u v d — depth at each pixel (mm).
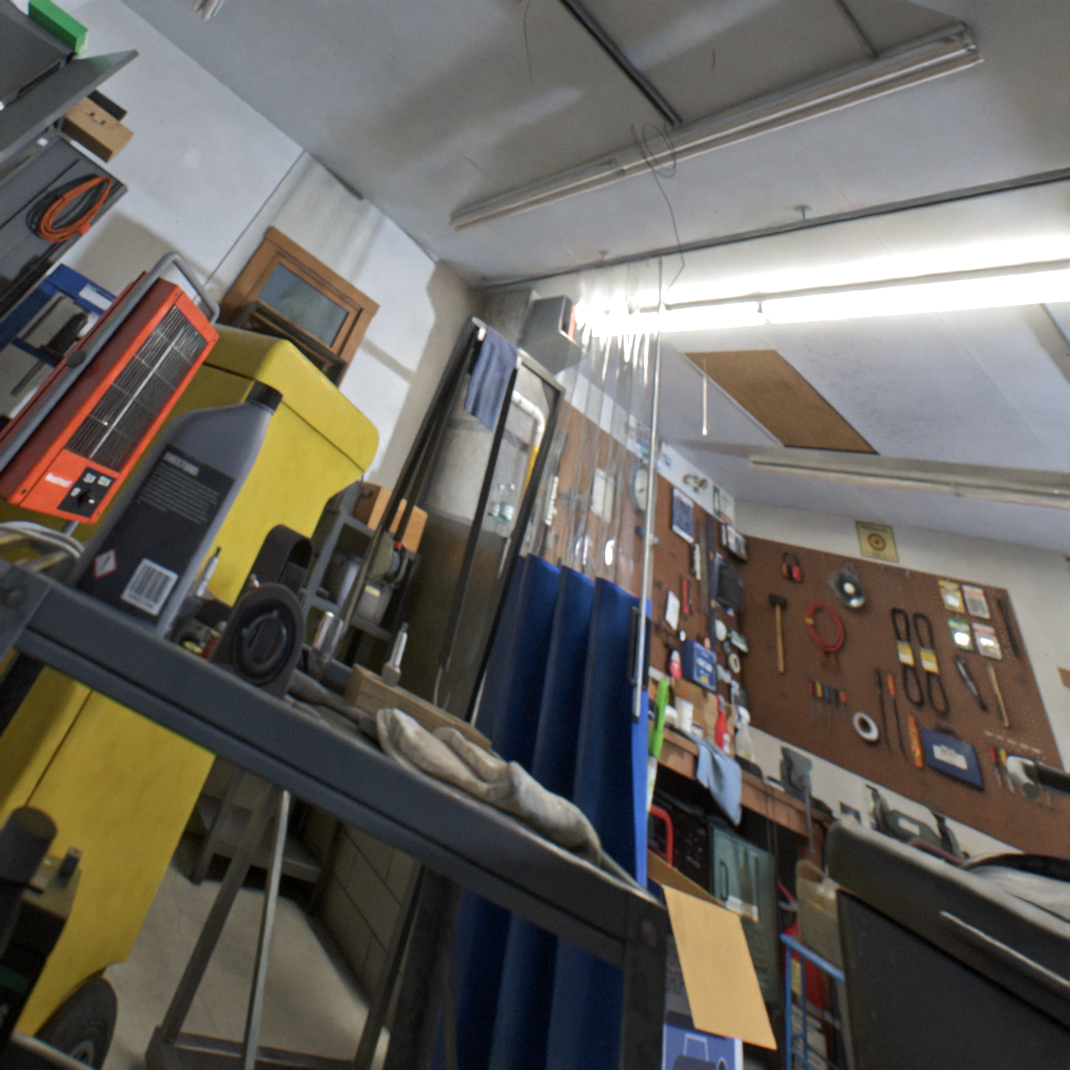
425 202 3286
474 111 2547
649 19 1878
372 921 1747
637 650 1612
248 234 2946
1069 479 2815
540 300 3448
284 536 602
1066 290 1917
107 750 1024
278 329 2850
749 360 3173
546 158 2589
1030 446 2745
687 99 2051
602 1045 1197
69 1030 914
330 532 2370
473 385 1952
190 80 3079
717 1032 1241
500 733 1654
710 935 1390
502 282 3452
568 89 2237
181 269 1096
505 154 2683
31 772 892
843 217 2046
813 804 3214
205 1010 1313
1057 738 2949
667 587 3886
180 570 472
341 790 401
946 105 1703
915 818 2909
